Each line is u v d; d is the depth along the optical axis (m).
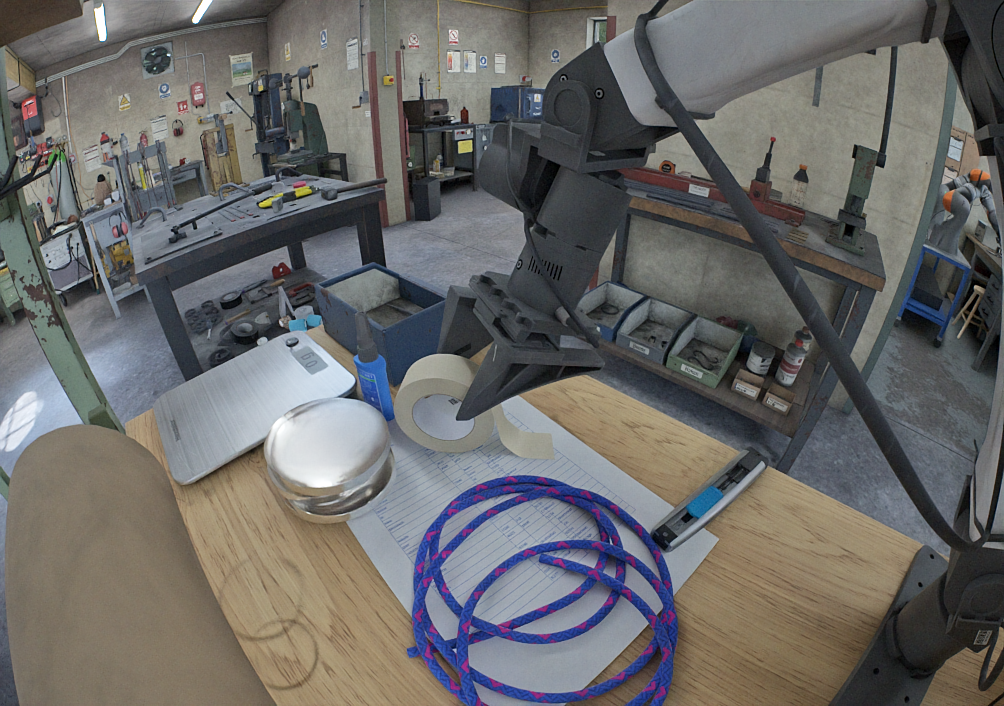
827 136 1.272
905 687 0.143
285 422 0.328
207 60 3.566
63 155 2.582
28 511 0.073
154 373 1.886
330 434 0.319
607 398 0.438
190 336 1.828
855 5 0.101
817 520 0.293
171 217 1.585
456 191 4.919
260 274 2.962
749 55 0.152
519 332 0.284
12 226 0.193
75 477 0.094
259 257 3.279
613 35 1.673
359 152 3.549
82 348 2.085
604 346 1.779
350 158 3.696
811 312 0.065
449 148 5.082
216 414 0.377
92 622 0.057
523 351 0.284
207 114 3.917
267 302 2.116
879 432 0.061
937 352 2.101
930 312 2.151
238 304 2.094
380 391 0.385
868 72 1.022
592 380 0.464
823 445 1.506
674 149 1.774
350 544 0.291
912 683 0.143
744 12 0.142
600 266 2.368
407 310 0.572
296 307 2.054
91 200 3.179
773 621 0.226
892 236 1.239
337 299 0.470
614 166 0.266
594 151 0.268
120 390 1.743
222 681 0.072
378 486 0.315
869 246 1.129
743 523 0.301
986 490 0.117
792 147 1.399
